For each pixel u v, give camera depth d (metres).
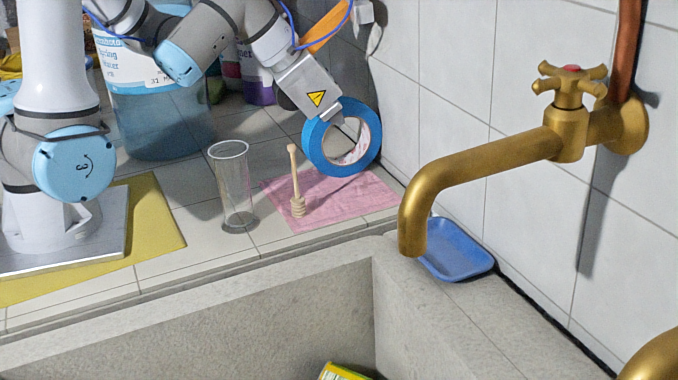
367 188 0.922
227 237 0.835
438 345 0.657
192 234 0.847
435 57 0.745
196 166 1.026
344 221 0.850
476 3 0.641
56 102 0.652
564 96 0.456
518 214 0.667
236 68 1.284
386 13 0.833
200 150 1.078
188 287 0.773
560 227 0.606
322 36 0.840
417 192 0.439
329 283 0.770
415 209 0.442
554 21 0.542
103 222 0.867
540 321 0.654
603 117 0.479
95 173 0.692
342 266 0.767
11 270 0.780
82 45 0.669
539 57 0.572
